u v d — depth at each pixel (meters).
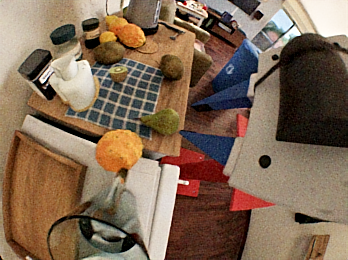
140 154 0.222
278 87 0.053
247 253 0.834
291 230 0.558
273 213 0.878
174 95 0.354
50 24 0.144
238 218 1.149
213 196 1.157
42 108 0.189
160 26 0.490
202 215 1.035
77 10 0.212
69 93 0.167
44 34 0.144
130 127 0.271
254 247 0.815
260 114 0.057
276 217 0.814
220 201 1.161
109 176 0.233
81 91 0.189
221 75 1.544
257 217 1.048
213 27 2.528
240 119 0.410
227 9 2.209
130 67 0.331
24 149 0.141
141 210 0.230
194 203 1.060
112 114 0.265
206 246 0.893
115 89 0.290
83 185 0.200
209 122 1.492
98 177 0.222
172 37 0.469
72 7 0.182
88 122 0.237
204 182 1.183
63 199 0.159
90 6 0.258
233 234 1.040
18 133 0.123
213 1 2.098
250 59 1.045
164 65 0.318
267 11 1.795
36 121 0.185
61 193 0.162
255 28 2.437
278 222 0.756
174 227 0.900
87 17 0.286
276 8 1.575
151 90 0.328
